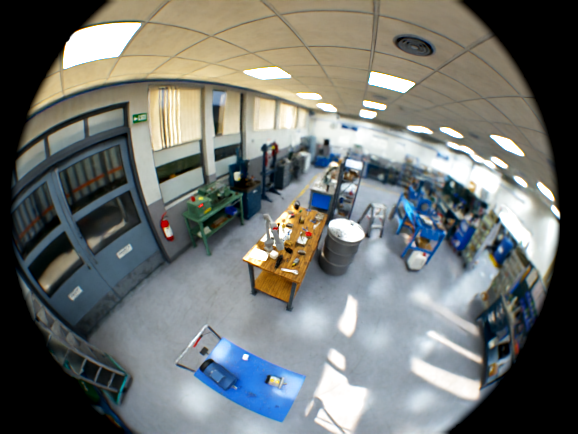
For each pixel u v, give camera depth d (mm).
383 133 6945
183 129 2287
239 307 2169
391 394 888
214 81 2286
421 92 1301
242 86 2969
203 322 1850
